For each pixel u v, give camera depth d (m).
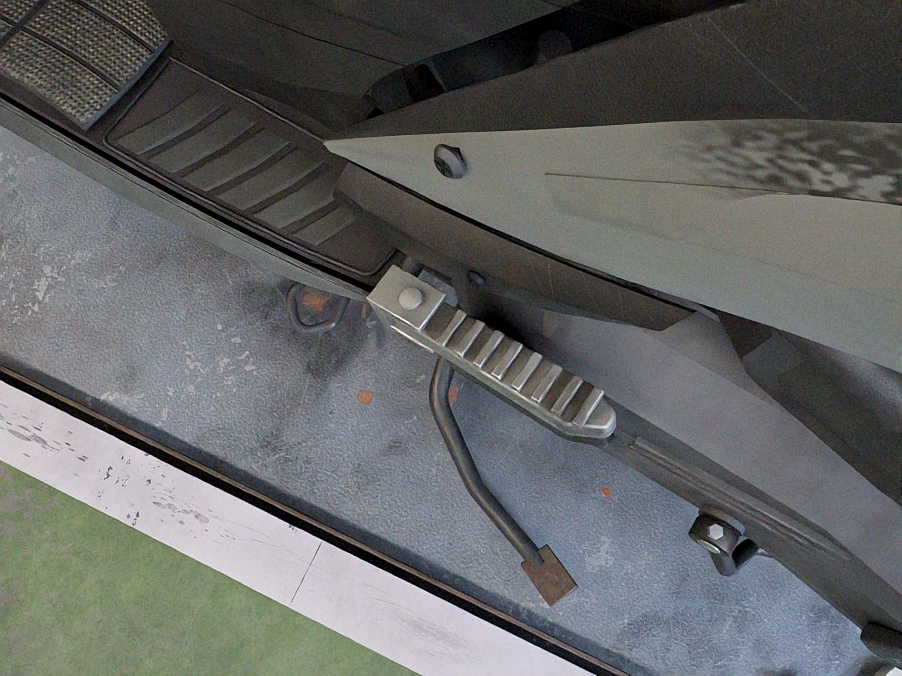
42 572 1.174
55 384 0.781
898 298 0.188
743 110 0.187
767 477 0.408
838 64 0.165
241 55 0.432
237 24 0.404
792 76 0.173
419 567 0.730
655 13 0.236
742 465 0.410
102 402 0.776
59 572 1.174
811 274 0.202
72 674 1.132
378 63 0.302
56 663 1.136
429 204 0.371
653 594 0.723
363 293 0.445
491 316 0.457
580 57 0.219
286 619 1.154
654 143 0.215
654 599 0.721
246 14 0.386
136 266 0.819
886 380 0.279
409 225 0.382
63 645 1.144
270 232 0.463
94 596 1.164
